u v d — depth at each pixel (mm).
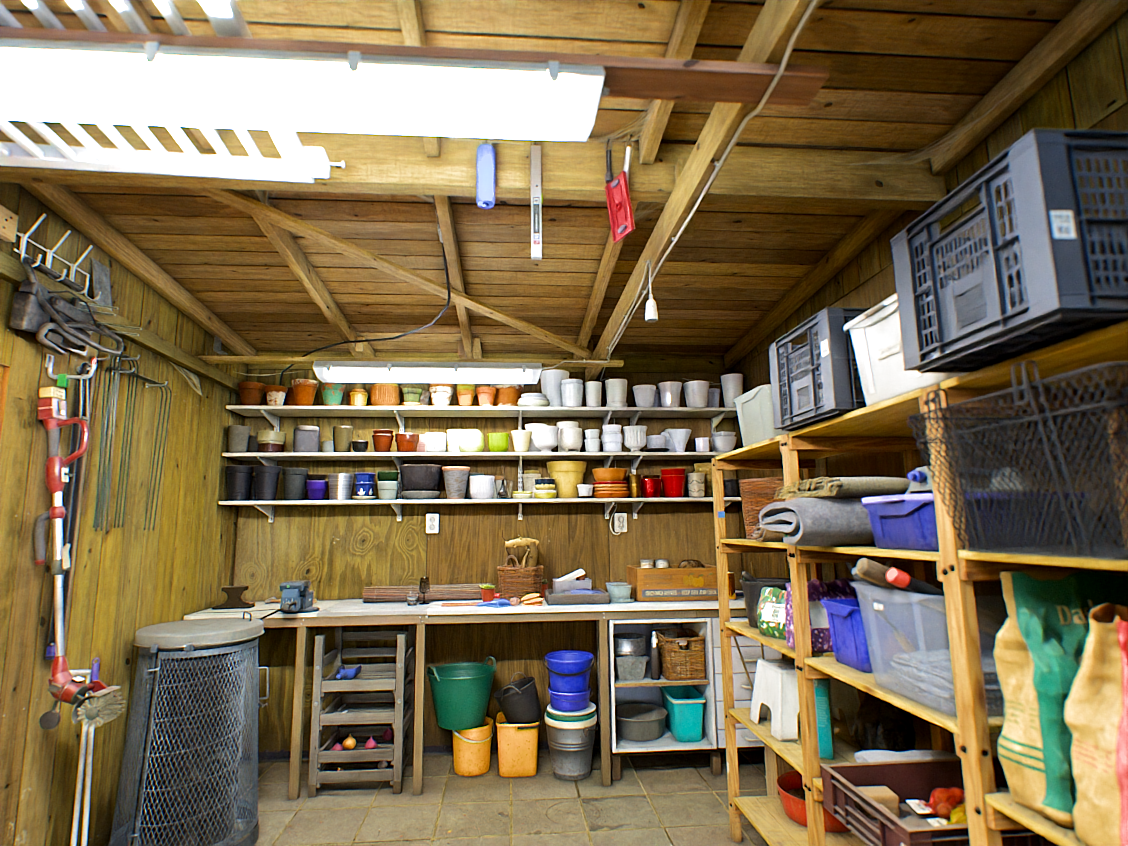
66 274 2393
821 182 2155
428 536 3983
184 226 2605
